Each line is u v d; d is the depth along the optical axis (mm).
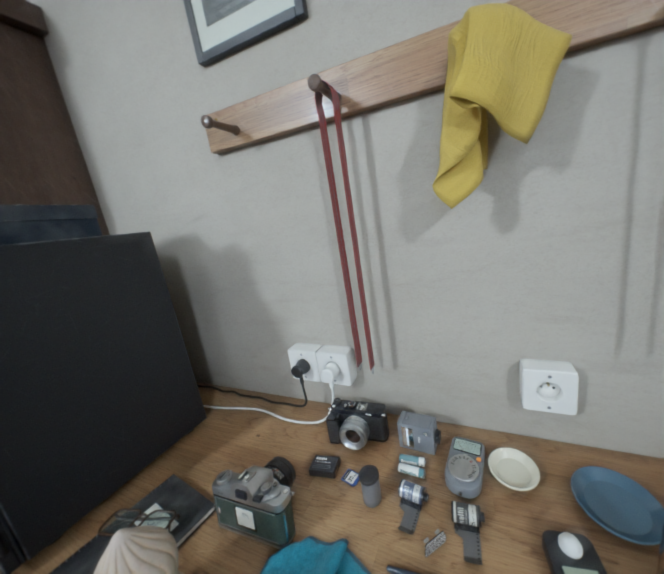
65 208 533
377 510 440
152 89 666
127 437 540
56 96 778
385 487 475
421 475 477
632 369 448
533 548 367
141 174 755
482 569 353
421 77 435
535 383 475
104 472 505
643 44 353
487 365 535
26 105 725
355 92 477
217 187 669
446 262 514
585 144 399
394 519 424
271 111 544
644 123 371
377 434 567
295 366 636
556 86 394
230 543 420
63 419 459
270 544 405
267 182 613
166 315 615
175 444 639
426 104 460
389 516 429
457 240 497
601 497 413
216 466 564
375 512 437
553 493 431
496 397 545
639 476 439
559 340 477
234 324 772
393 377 622
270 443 605
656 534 357
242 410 730
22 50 722
